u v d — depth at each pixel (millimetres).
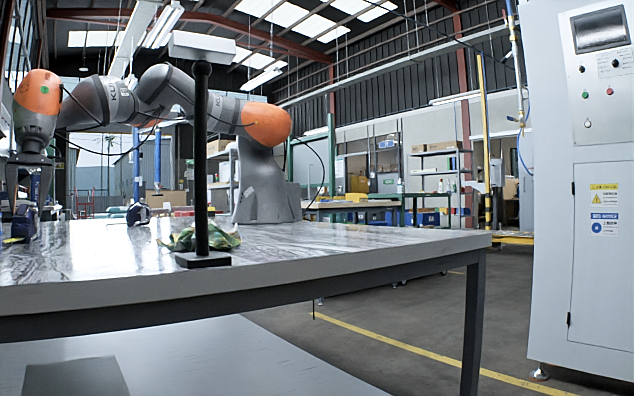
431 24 9127
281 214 1361
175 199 10337
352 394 1063
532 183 7248
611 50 1149
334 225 1211
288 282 528
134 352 1346
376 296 3110
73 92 941
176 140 13460
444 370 1653
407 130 10055
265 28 11025
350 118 11933
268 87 15699
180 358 1319
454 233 843
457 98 7287
